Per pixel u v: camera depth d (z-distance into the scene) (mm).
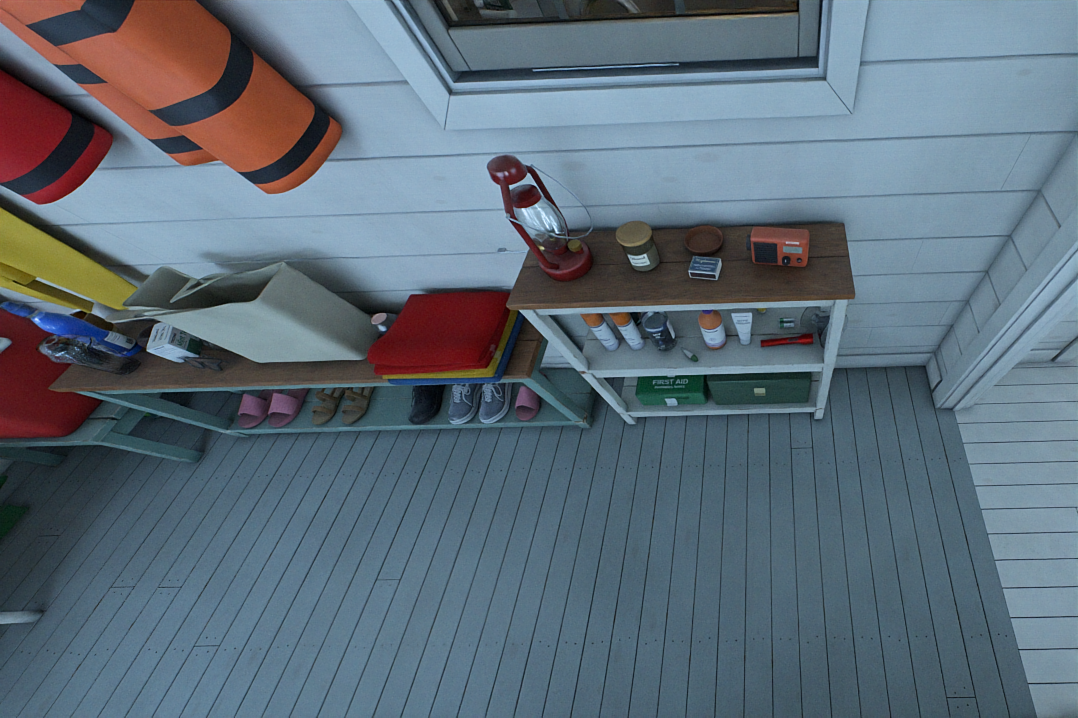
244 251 1090
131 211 971
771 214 1012
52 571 1389
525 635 1253
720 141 844
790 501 1436
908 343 1568
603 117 781
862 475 1476
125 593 1346
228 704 1187
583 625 1262
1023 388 1637
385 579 1345
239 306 979
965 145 861
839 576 1311
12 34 663
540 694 1178
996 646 1204
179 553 1407
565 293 920
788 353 1216
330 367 1214
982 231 1073
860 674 1180
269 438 1621
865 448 1528
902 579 1301
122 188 916
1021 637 1214
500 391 1547
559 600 1299
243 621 1295
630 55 712
